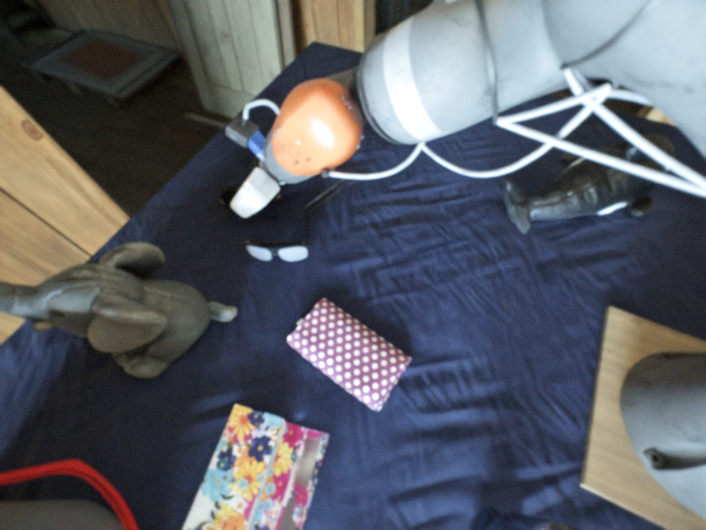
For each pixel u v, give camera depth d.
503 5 0.339
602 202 0.678
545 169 0.805
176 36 2.567
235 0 1.738
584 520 0.468
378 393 0.541
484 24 0.329
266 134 0.906
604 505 0.476
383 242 0.716
